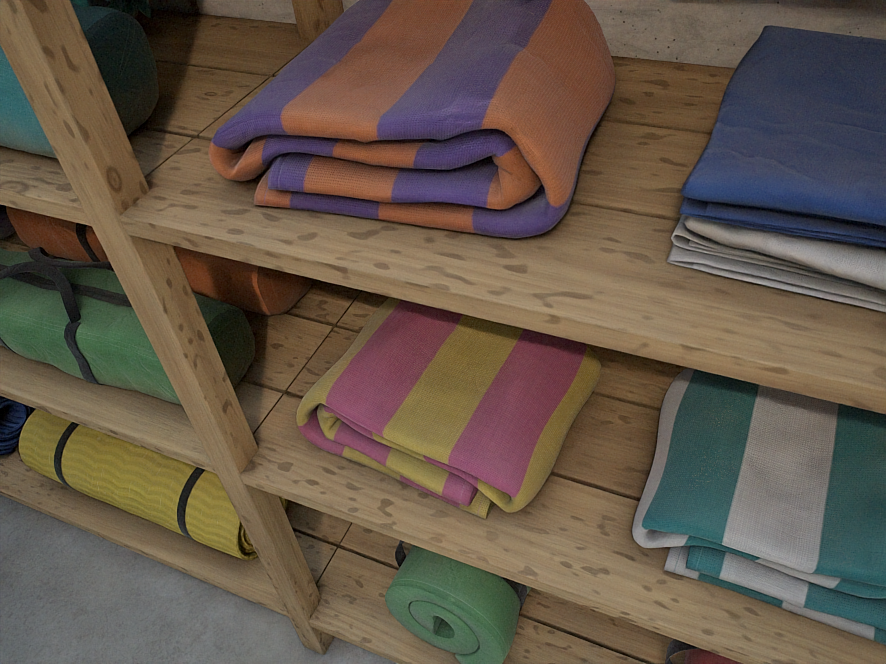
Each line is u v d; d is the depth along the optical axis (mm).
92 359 1016
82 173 643
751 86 579
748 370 490
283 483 928
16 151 769
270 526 1045
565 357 944
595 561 819
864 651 729
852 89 573
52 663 1361
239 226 639
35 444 1385
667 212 605
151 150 748
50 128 619
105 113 627
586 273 558
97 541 1540
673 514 764
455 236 604
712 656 960
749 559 750
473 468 822
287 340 1115
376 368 909
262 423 1002
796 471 784
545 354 930
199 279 1139
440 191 583
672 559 799
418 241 603
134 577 1474
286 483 928
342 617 1234
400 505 891
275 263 620
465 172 591
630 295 536
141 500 1297
